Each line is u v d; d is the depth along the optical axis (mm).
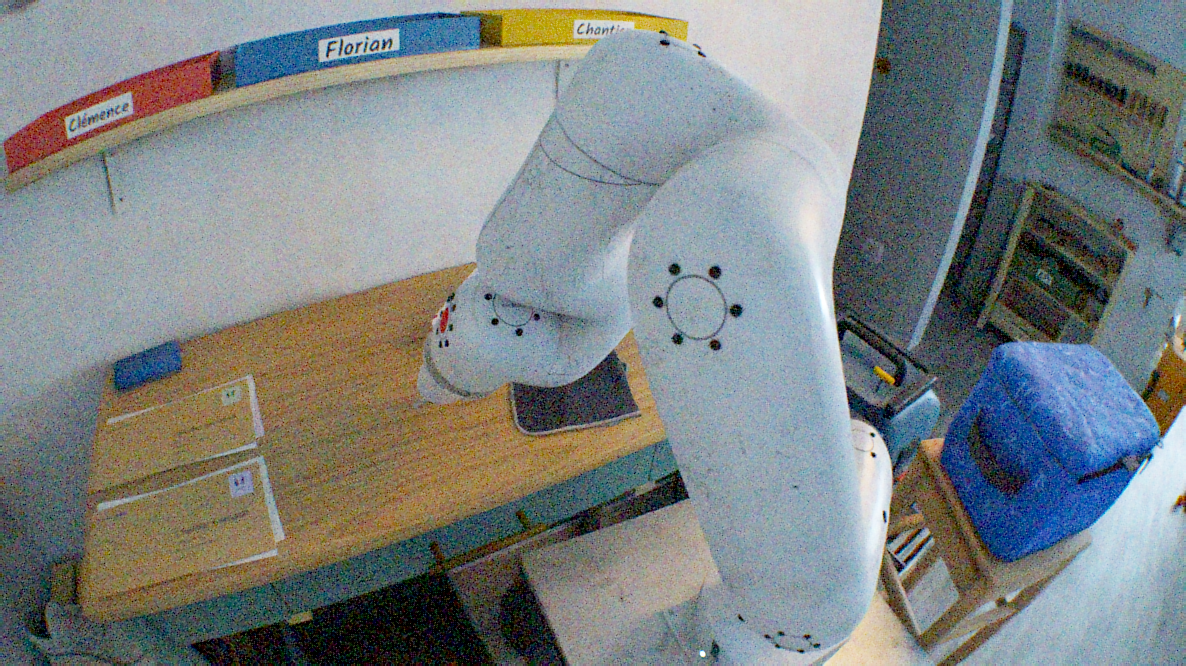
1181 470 1433
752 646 414
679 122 258
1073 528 482
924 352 2112
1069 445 402
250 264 648
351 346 649
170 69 447
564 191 302
